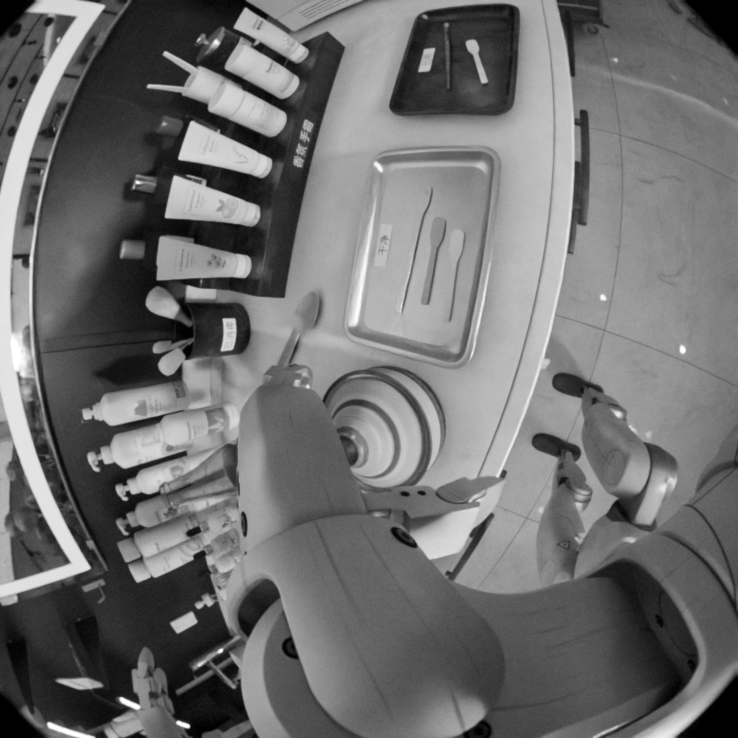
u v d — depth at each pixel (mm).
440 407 257
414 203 251
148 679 130
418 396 241
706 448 507
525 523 968
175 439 302
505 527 1019
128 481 328
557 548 371
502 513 1025
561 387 848
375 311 291
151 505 363
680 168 431
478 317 220
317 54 238
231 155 252
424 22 185
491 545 1057
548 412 903
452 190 228
